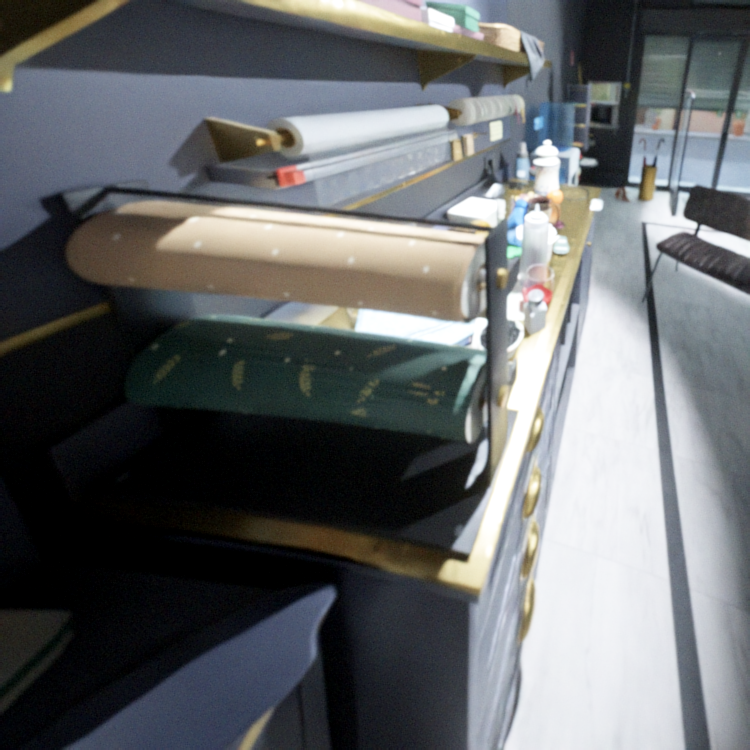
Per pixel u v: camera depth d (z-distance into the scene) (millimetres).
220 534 475
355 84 815
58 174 454
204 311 611
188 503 497
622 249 2953
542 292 785
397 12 662
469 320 427
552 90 2792
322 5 466
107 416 522
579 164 2774
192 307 568
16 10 376
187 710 383
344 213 428
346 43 785
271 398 477
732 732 907
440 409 443
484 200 1370
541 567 1095
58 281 466
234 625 422
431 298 382
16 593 465
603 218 3595
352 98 810
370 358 483
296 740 450
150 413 561
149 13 507
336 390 465
